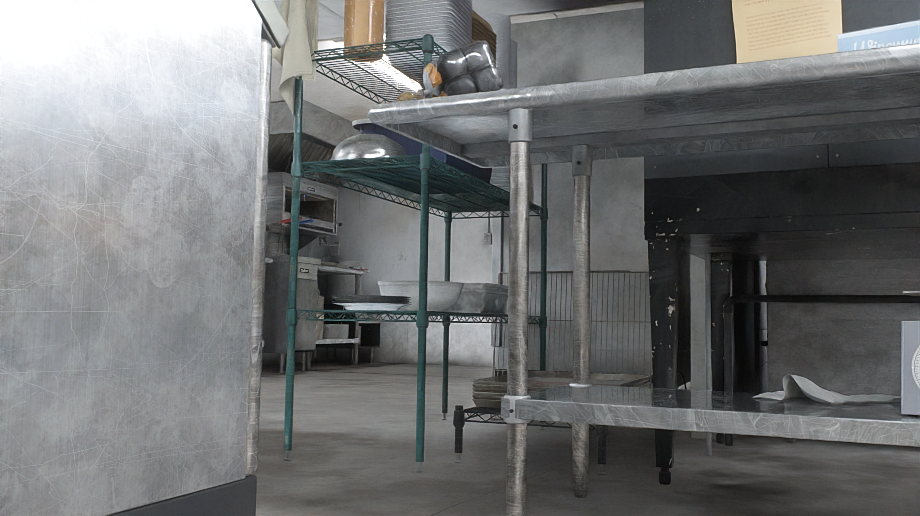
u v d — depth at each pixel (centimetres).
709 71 155.3
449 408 411.3
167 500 93.4
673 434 225.7
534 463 254.3
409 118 183.4
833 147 209.1
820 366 299.3
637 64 362.6
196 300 97.8
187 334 96.3
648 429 341.6
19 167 76.0
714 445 299.0
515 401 168.1
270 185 730.6
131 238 88.5
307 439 297.1
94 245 83.9
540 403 165.8
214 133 101.2
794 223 211.7
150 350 90.8
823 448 296.0
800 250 264.0
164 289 93.0
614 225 360.9
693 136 199.0
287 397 253.1
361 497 201.4
